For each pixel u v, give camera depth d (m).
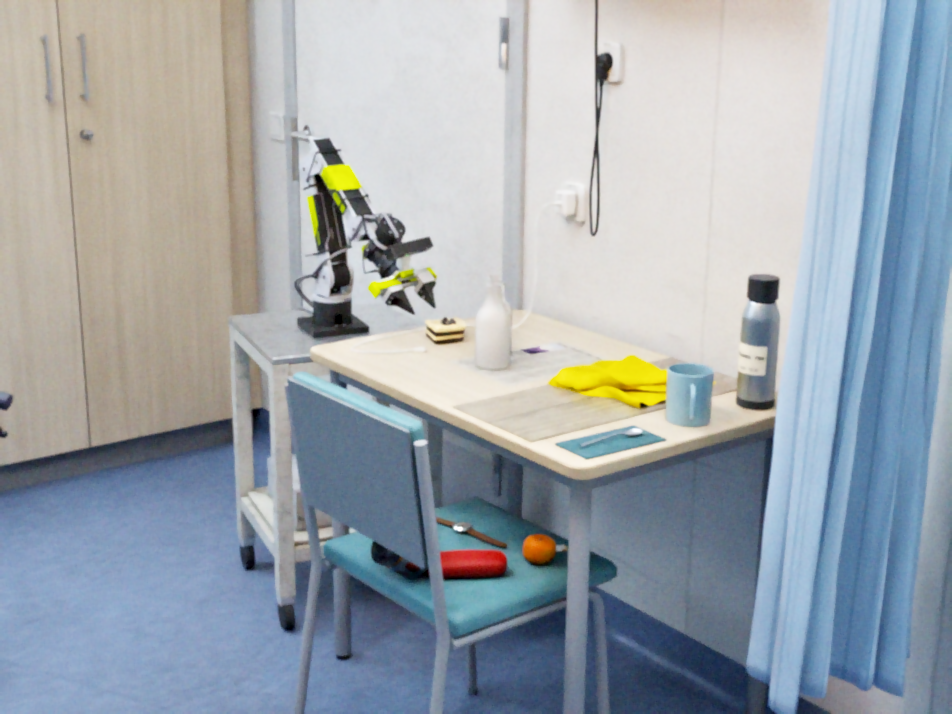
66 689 3.028
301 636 3.269
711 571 2.986
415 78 3.558
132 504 4.037
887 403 2.276
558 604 2.514
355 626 3.320
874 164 2.098
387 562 2.440
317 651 3.200
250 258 4.435
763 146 2.675
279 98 4.161
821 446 2.202
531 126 3.229
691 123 2.818
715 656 3.016
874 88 2.040
